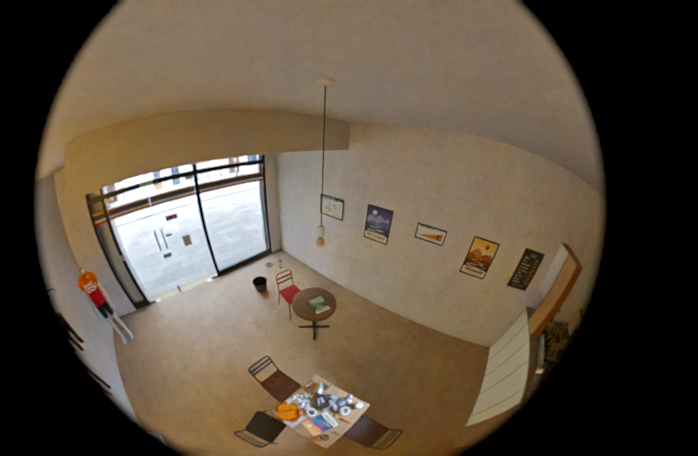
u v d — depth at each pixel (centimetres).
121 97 32.5
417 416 85.0
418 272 244.2
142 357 106.5
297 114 187.1
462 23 14.0
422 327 244.5
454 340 196.2
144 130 79.8
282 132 179.8
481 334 164.0
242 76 61.8
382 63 48.9
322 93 100.4
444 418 60.4
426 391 122.8
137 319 173.2
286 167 395.8
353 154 276.8
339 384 163.5
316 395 109.2
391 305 291.3
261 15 22.7
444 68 39.0
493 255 156.9
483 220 164.6
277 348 220.3
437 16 15.9
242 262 410.7
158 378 90.1
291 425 70.9
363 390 150.3
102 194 136.9
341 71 61.9
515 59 12.7
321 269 401.7
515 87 24.4
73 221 76.2
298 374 178.9
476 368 120.3
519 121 48.5
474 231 175.6
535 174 98.5
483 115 71.8
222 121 128.9
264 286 333.3
